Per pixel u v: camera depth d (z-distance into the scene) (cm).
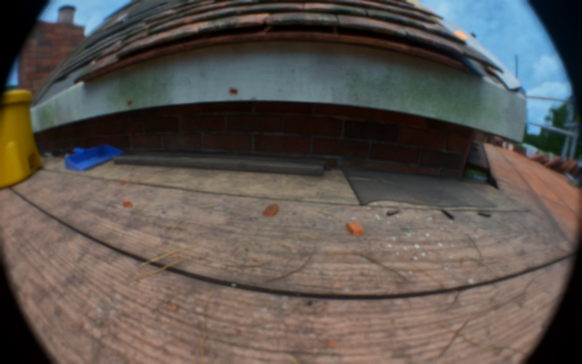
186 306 17.2
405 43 37.9
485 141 284.5
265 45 44.8
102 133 84.4
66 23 92.6
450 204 40.8
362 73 44.6
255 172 57.6
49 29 75.4
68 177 46.5
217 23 39.2
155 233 28.0
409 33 34.3
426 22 42.6
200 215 34.5
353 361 12.7
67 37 102.5
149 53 42.5
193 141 80.0
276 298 19.6
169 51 42.4
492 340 10.1
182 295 18.4
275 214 36.2
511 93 37.0
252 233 30.7
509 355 7.5
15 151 33.9
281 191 46.0
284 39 43.1
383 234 30.9
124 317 13.7
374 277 22.3
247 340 14.7
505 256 21.3
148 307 15.9
